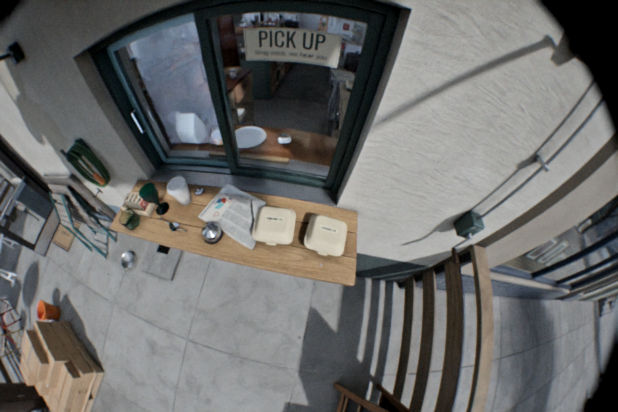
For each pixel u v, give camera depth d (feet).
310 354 4.452
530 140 0.662
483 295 2.021
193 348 4.433
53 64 0.644
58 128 1.646
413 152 1.494
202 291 5.148
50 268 5.073
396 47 0.779
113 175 2.924
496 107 0.694
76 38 0.531
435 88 0.878
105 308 4.678
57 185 3.235
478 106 0.793
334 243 2.130
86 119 1.588
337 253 2.187
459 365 2.010
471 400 1.321
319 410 3.729
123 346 4.217
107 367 3.804
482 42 0.369
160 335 4.512
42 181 4.655
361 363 4.280
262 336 4.663
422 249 3.118
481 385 1.364
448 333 2.613
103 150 2.232
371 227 2.903
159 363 4.140
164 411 3.472
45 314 3.485
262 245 2.385
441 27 0.460
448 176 1.556
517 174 1.028
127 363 3.993
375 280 5.309
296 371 4.255
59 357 2.605
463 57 0.554
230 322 4.804
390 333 4.602
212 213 2.579
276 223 2.233
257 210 2.439
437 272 3.577
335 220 2.258
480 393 1.302
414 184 1.851
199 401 3.756
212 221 2.512
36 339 2.390
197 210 2.605
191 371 4.137
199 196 2.713
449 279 3.047
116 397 3.386
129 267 5.229
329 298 5.109
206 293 5.128
